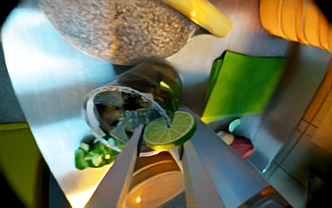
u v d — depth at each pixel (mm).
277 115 462
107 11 174
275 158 510
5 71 801
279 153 496
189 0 146
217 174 176
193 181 80
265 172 550
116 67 224
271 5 244
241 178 164
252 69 335
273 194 147
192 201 73
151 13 195
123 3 176
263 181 163
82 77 211
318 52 336
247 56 307
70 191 317
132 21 191
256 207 132
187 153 105
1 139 804
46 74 189
